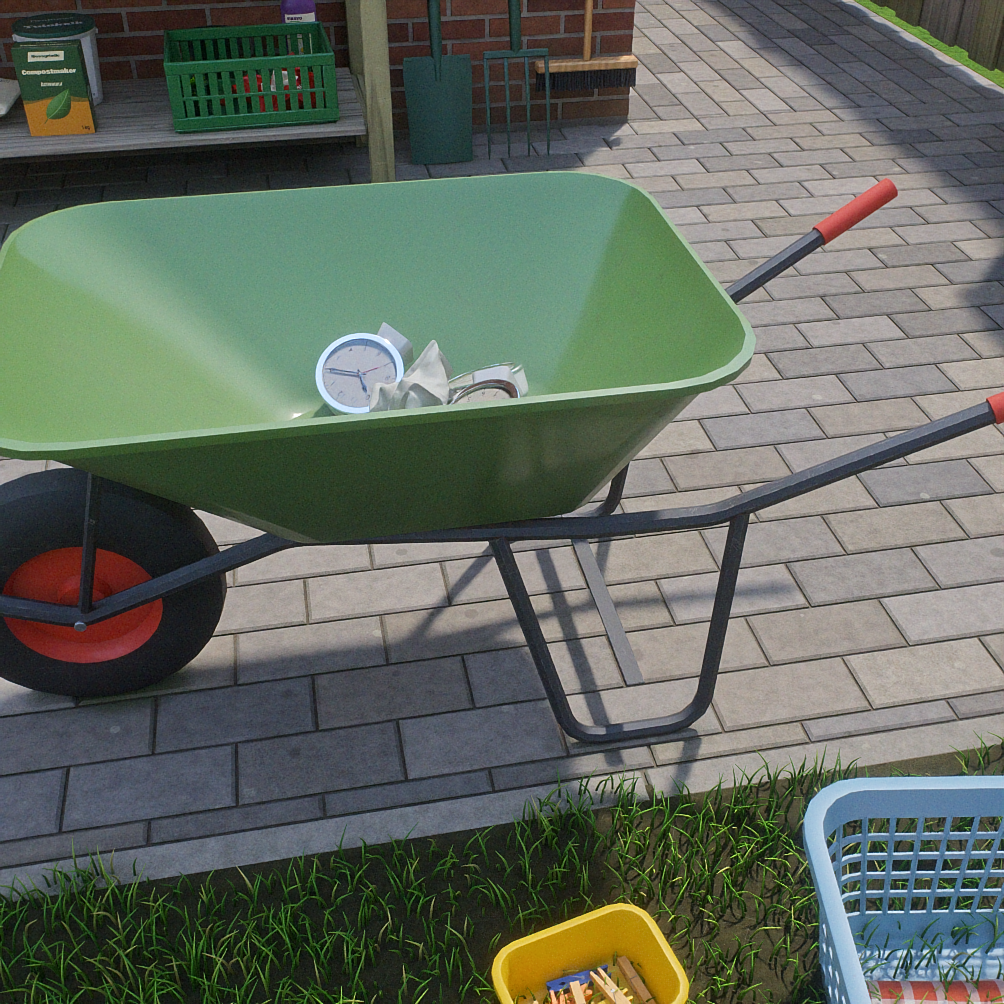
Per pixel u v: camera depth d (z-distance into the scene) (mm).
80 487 1455
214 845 1462
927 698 1668
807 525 1987
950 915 1339
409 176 3248
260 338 1633
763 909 1392
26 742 1596
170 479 1199
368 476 1265
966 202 3118
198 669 1709
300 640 1758
